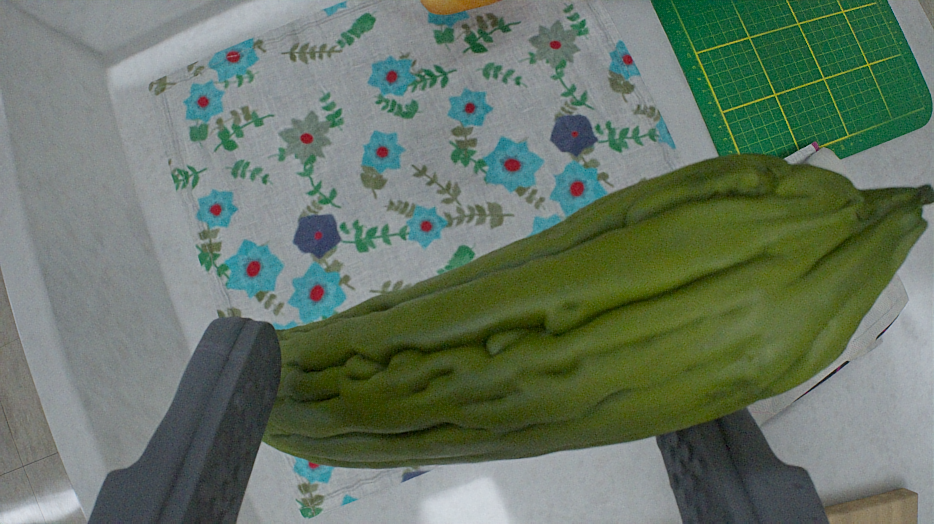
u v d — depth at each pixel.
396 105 0.378
